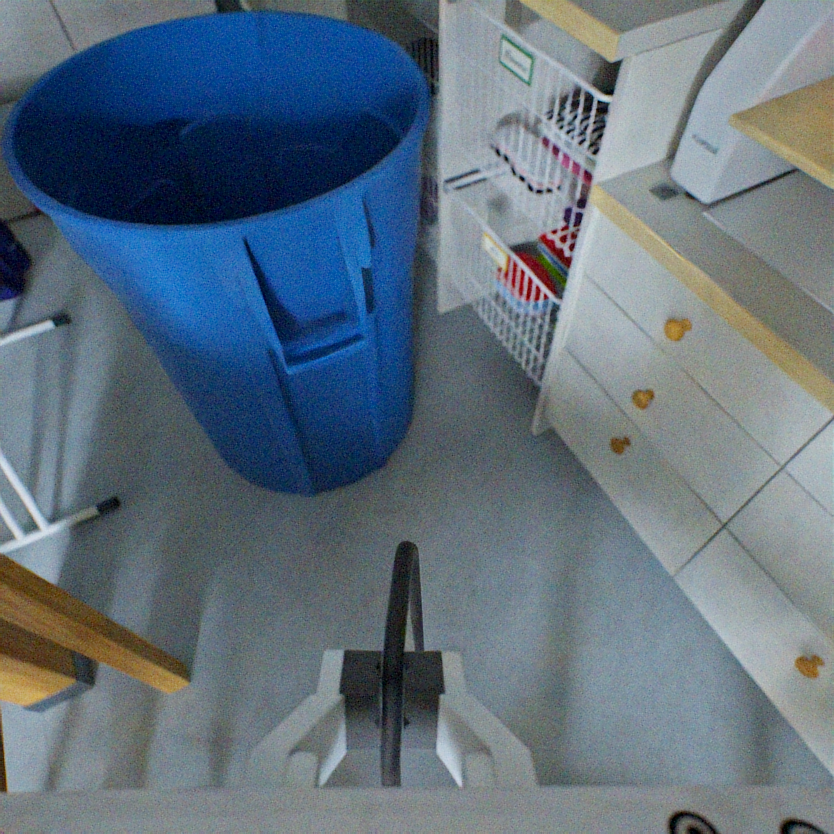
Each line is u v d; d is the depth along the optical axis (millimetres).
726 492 919
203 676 1161
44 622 749
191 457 1447
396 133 1034
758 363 762
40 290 1796
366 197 784
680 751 1070
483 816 96
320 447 1207
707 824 96
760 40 692
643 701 1118
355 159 1180
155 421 1511
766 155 788
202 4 2415
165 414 1522
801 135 660
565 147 1188
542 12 793
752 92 699
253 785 109
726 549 976
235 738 1098
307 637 1199
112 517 1360
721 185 791
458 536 1316
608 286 975
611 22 714
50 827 93
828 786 1037
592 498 1361
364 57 1017
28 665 978
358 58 1027
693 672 1145
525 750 118
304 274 812
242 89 1127
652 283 879
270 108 1161
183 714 1123
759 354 755
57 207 730
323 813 96
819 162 631
